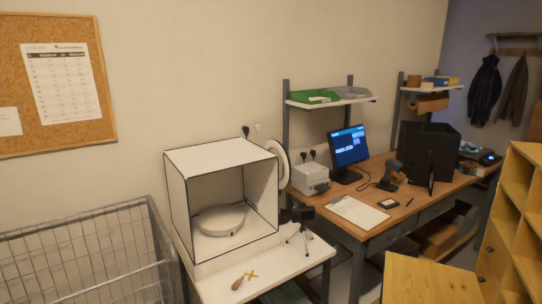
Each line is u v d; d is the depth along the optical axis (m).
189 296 1.707
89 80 1.142
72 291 1.326
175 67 1.327
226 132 1.563
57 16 1.035
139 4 1.182
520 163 1.060
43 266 1.232
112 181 1.301
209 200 1.592
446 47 3.882
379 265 2.063
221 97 1.494
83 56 1.111
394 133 2.415
